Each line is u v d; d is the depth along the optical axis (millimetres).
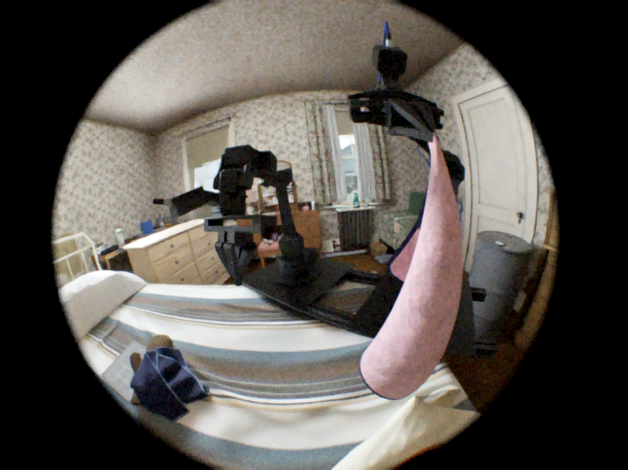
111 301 513
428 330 151
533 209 572
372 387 196
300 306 570
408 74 1523
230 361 389
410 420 144
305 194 2794
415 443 97
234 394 281
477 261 785
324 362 385
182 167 2590
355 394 273
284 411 245
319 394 288
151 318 524
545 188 415
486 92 658
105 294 496
